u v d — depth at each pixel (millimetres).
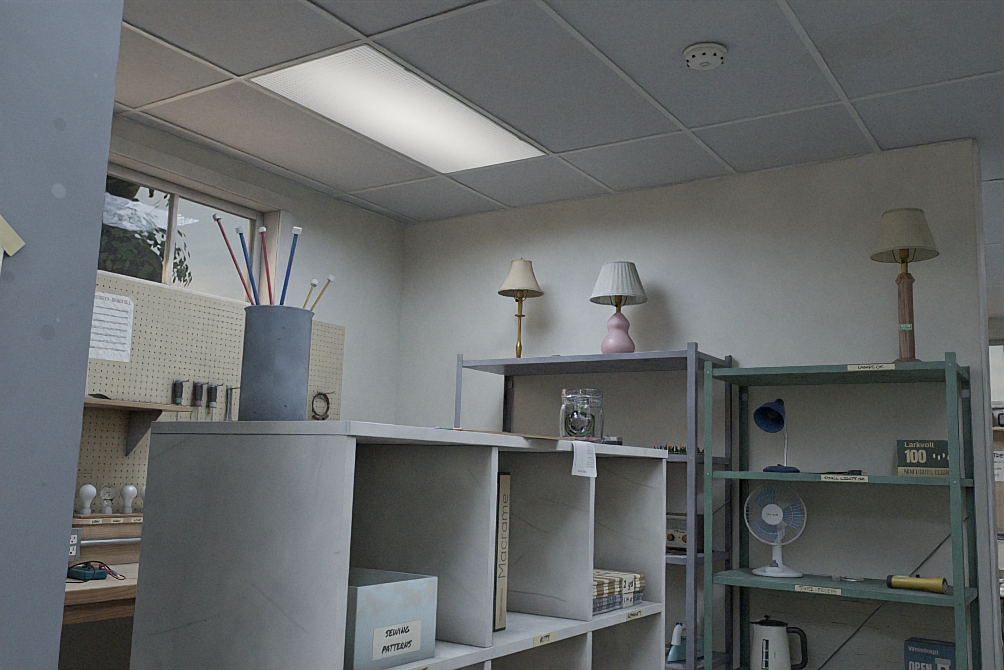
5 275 767
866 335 3718
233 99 3458
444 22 2807
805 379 3601
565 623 1591
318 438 1143
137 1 2741
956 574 3019
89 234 834
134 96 3460
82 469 3413
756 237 4031
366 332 4852
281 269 4342
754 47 2903
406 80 3227
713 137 3681
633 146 3812
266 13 2789
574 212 4567
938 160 3660
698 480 4021
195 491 1257
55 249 806
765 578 3441
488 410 4685
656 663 1876
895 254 3591
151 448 1322
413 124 3640
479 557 1375
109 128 857
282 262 4350
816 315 3839
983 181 4099
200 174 3967
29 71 794
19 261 778
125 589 2831
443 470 1434
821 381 3655
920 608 3471
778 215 3990
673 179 4220
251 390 1326
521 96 3344
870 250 3756
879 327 3695
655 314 4246
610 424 4294
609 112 3464
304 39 2951
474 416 4728
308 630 1108
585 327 4441
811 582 3358
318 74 3202
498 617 1491
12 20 784
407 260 5128
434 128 3675
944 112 3362
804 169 3955
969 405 3463
